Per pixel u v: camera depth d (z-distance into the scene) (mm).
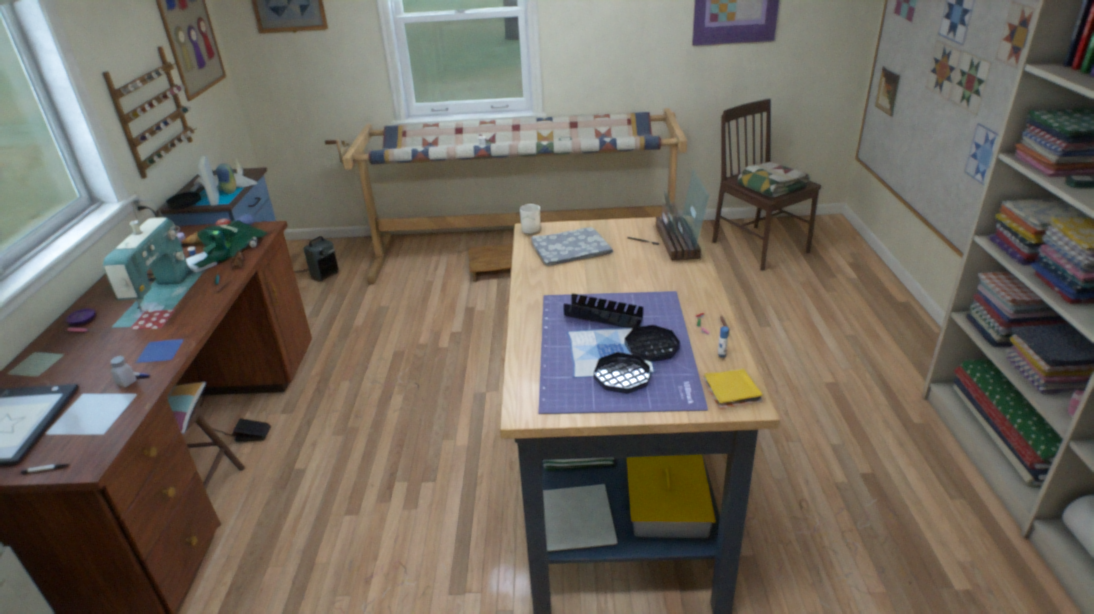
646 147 3921
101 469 2004
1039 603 2296
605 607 2373
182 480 2431
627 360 2062
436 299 4157
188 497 2465
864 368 3382
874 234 4379
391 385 3477
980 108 3196
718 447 1932
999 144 2549
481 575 2508
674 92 4418
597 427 1842
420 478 2929
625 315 2183
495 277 4342
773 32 4215
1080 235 2264
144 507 2207
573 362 2075
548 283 2485
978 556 2460
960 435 2912
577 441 1925
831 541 2548
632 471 2447
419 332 3867
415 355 3684
